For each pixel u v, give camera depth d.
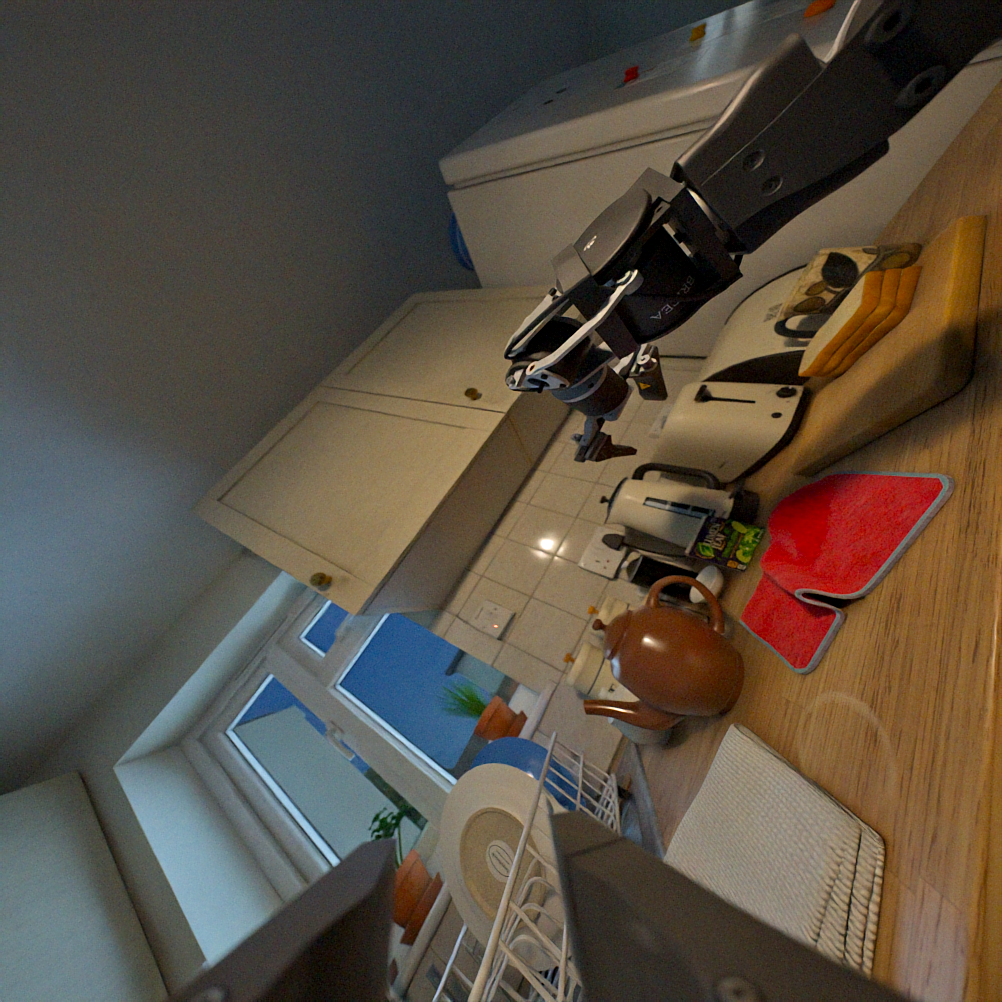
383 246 1.128
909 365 0.255
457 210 0.811
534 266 0.881
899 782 0.143
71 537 0.790
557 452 0.965
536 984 0.192
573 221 0.736
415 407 0.781
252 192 0.802
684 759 0.334
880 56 0.101
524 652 0.710
